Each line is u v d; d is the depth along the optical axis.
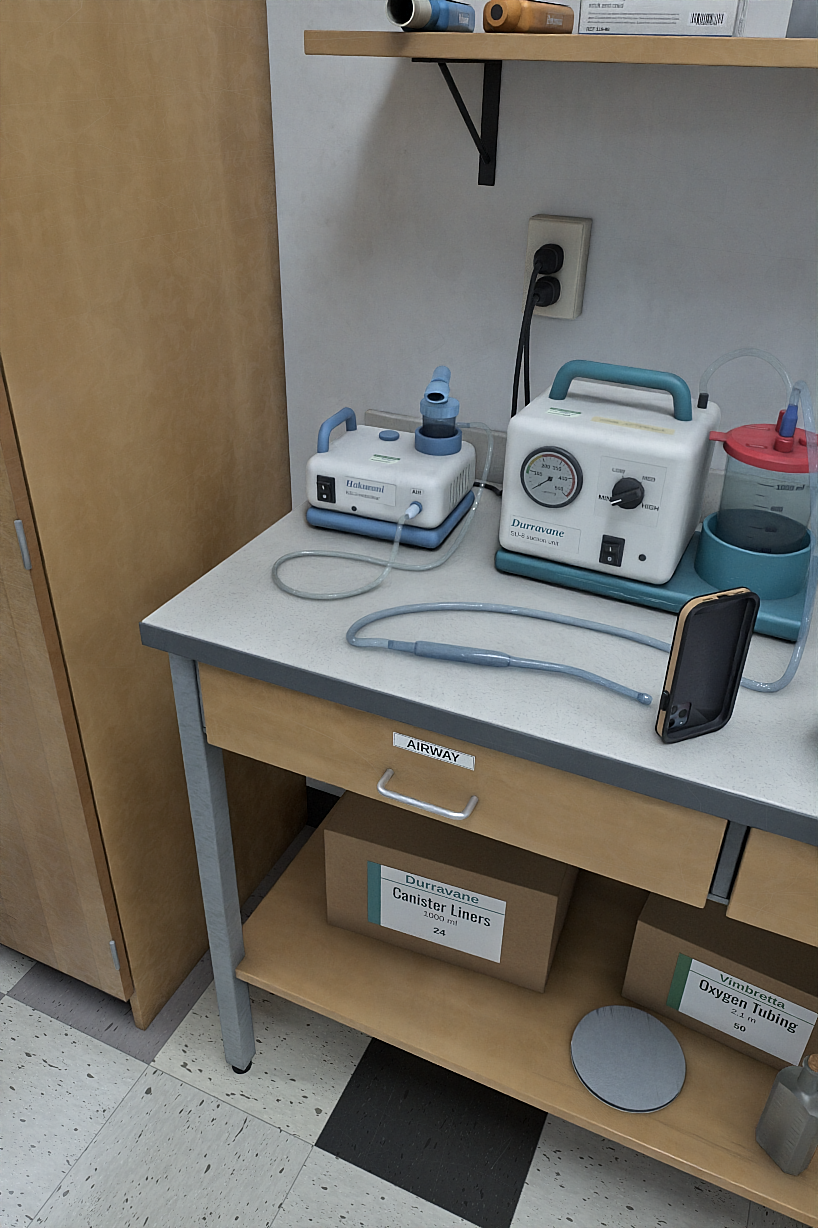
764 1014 1.188
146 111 1.051
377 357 1.379
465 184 1.207
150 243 1.108
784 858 0.818
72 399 1.050
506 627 1.021
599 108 1.101
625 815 0.870
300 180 1.298
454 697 0.908
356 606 1.053
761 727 0.878
